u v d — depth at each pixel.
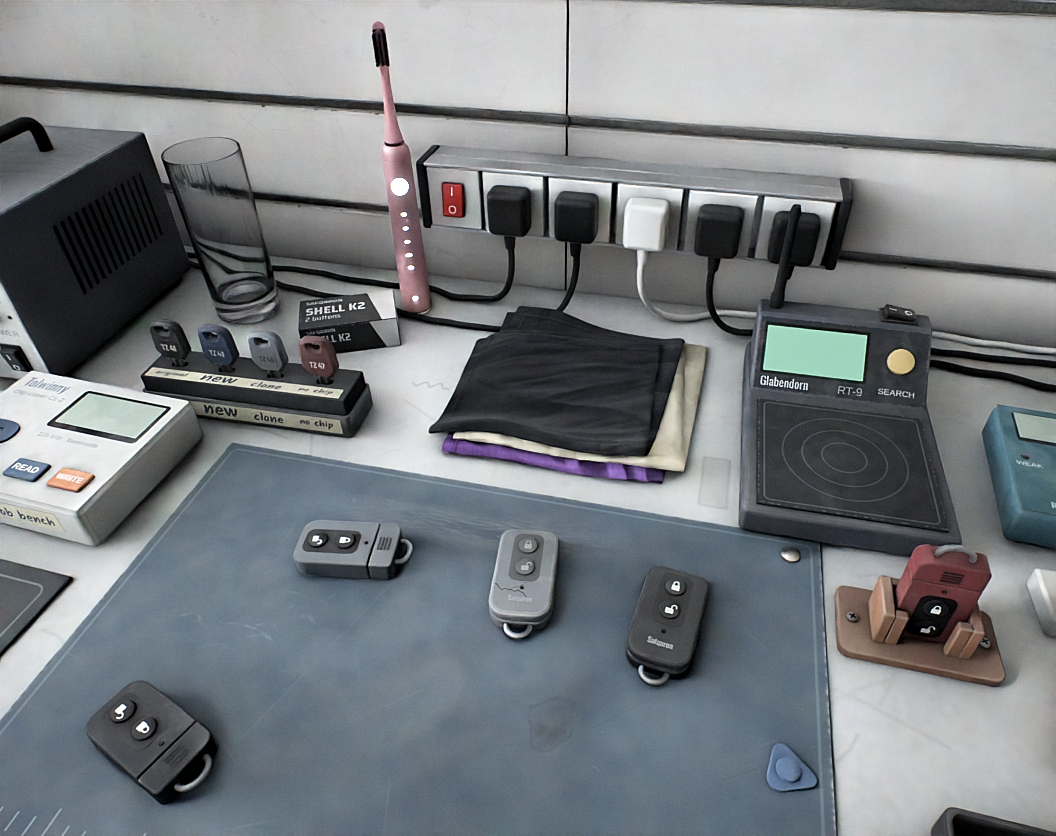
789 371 0.577
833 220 0.614
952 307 0.665
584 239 0.636
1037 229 0.607
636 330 0.692
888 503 0.483
